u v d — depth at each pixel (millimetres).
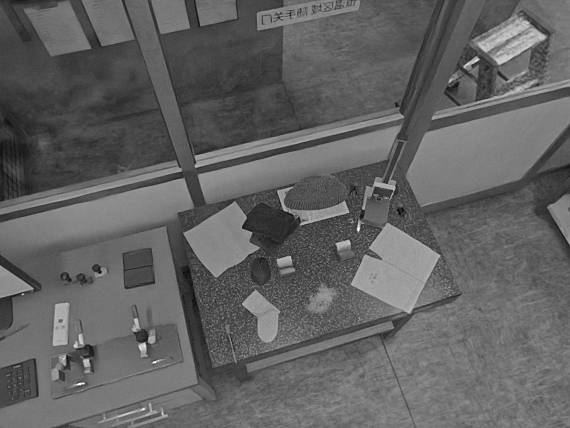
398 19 3452
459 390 2322
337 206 1817
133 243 1833
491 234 2694
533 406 2291
